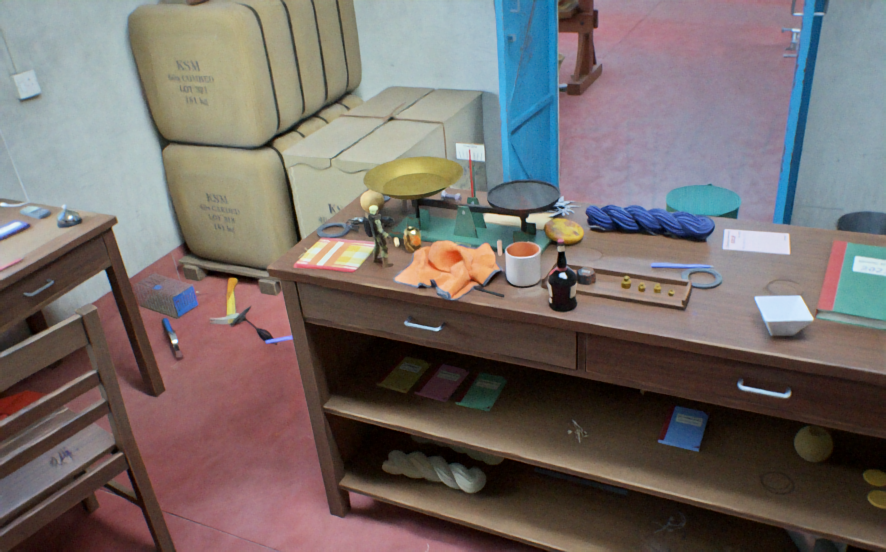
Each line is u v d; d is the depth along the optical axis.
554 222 2.029
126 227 3.654
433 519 2.431
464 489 2.292
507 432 2.089
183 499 2.593
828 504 1.791
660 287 1.735
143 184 3.706
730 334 1.600
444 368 2.343
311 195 3.327
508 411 2.162
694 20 7.695
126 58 3.505
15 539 1.965
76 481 2.075
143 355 2.986
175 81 3.374
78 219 2.710
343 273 1.954
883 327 1.571
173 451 2.804
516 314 1.751
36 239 2.621
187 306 3.619
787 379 1.571
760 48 6.657
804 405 1.584
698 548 2.084
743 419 2.058
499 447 2.041
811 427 1.900
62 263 2.599
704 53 6.663
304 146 3.325
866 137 3.249
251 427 2.884
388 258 2.003
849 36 3.096
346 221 2.215
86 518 2.554
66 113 3.273
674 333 1.619
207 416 2.960
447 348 1.923
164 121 3.518
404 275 1.916
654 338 1.629
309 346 2.136
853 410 1.544
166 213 3.866
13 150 3.085
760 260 1.845
